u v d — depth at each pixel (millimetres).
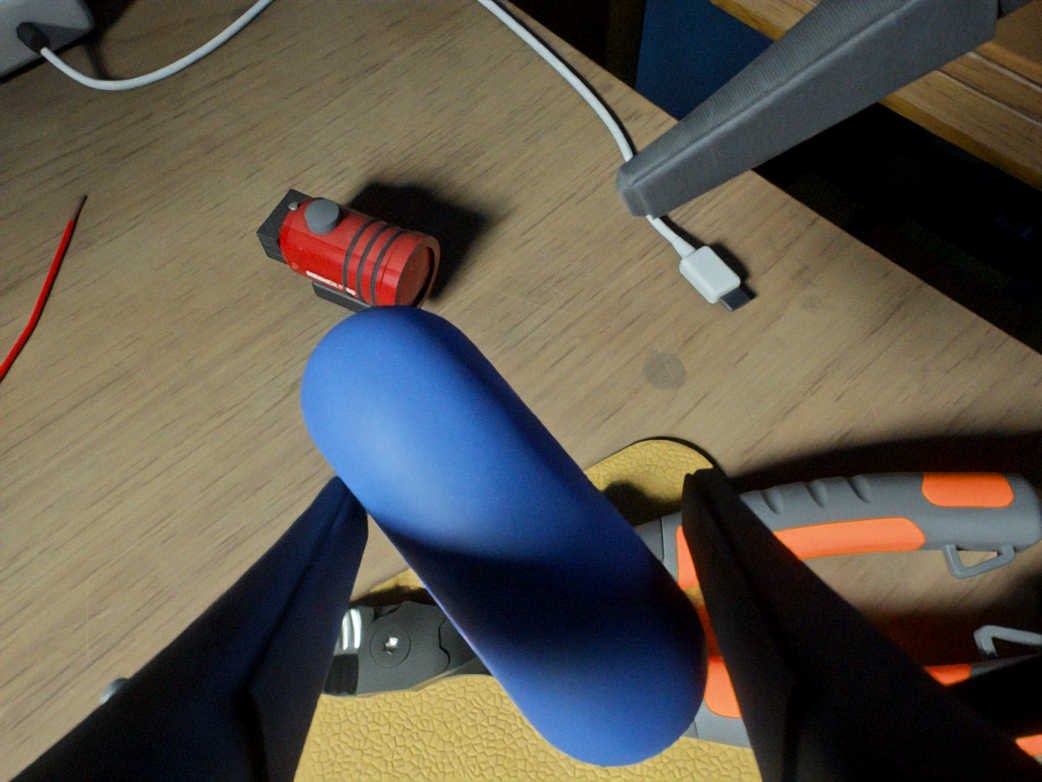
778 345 283
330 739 229
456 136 331
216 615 78
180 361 288
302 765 226
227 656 72
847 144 1243
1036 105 341
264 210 318
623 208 312
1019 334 1066
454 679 234
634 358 283
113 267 307
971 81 353
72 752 62
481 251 306
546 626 86
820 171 1223
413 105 340
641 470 261
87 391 284
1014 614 241
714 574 92
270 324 294
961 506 222
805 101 110
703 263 291
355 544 104
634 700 85
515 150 327
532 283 298
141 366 288
